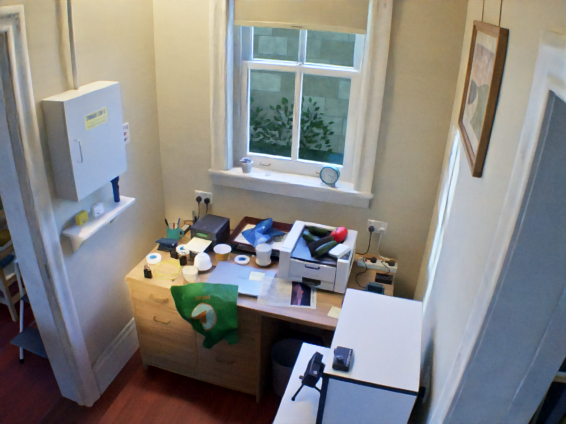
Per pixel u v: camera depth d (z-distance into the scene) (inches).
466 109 62.99
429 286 79.18
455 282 53.72
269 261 97.44
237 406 97.32
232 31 94.25
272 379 100.99
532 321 33.35
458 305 48.95
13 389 95.01
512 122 36.97
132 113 94.94
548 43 25.88
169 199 115.21
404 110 88.42
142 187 104.40
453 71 82.19
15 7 57.33
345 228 93.59
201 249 97.49
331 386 53.72
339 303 87.20
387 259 101.74
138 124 98.06
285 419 62.23
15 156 66.53
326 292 90.28
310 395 66.46
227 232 106.19
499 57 42.20
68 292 81.77
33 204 70.28
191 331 94.15
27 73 62.93
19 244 75.59
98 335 94.83
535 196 29.22
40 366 102.79
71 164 71.78
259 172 106.14
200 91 99.66
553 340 32.96
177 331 95.50
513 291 32.78
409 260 102.60
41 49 65.52
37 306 82.13
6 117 63.20
